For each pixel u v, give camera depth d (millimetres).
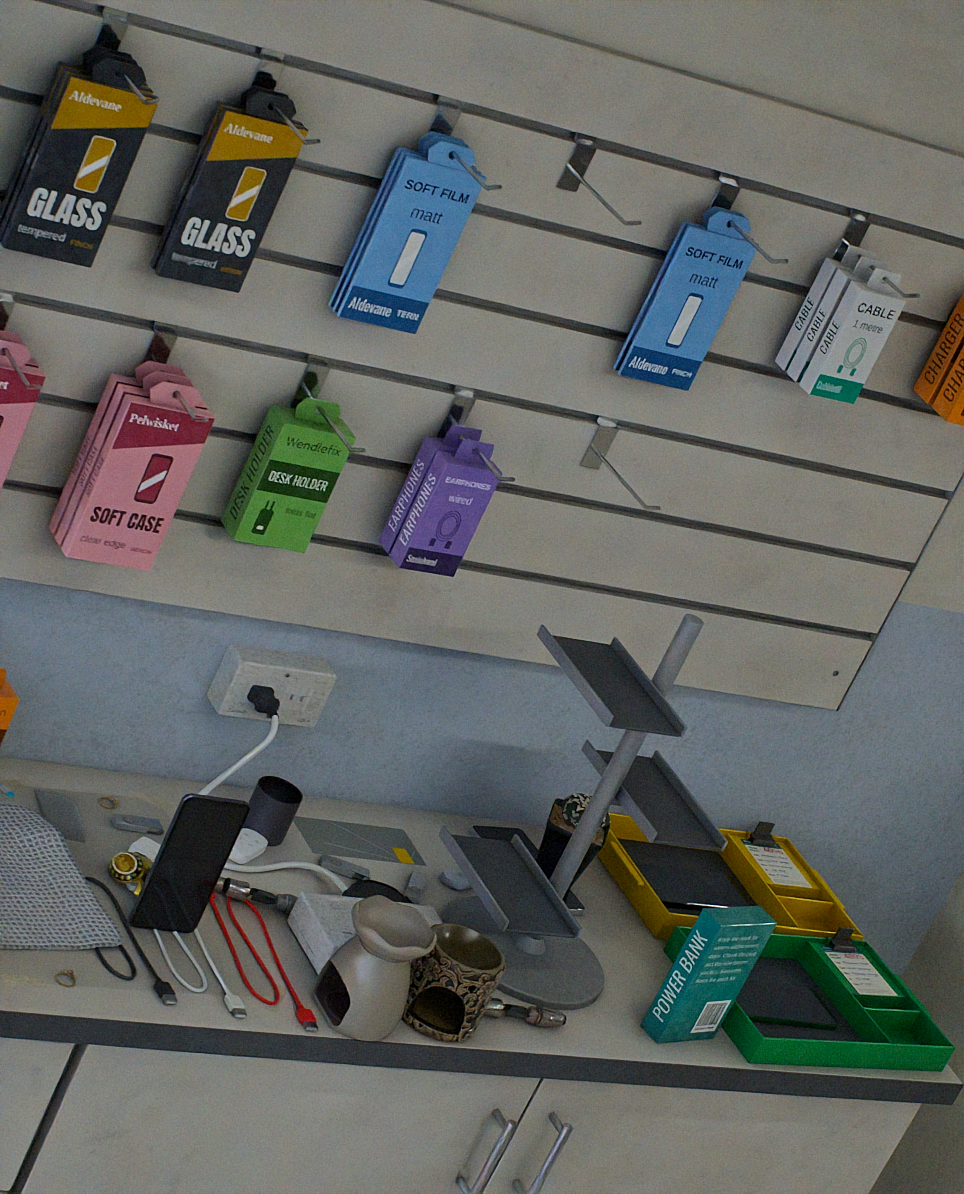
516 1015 3346
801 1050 3509
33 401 3082
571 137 3255
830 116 3369
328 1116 3282
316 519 3300
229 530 3282
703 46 3267
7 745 3391
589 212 3299
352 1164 3337
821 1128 3627
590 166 3268
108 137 2958
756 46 3294
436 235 3183
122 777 3458
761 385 3523
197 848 3176
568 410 3448
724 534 3624
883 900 4108
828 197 3417
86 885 3223
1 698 3234
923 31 3371
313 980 3259
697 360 3423
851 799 3978
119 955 3148
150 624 3382
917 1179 4121
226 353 3211
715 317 3402
